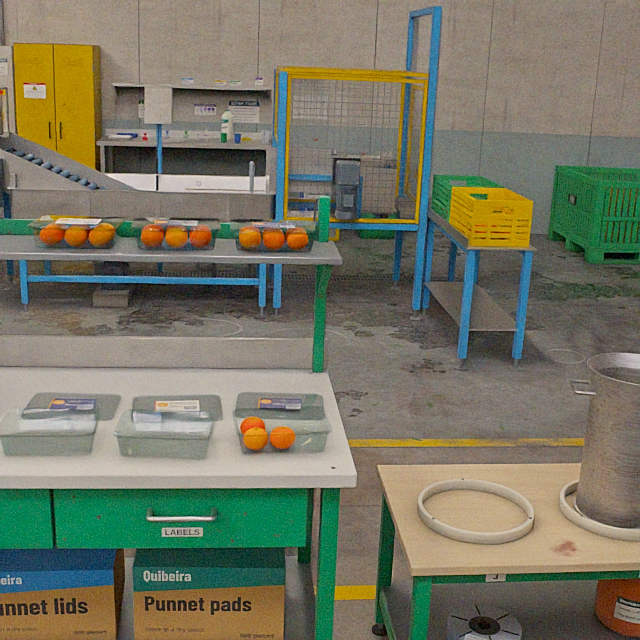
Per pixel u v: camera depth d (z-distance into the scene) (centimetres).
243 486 191.2
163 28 847.6
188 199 577.5
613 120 912.0
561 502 241.5
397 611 258.8
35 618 222.0
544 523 235.0
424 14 586.6
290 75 560.5
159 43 851.3
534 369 522.5
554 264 798.8
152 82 861.1
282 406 225.4
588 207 811.5
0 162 558.1
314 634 212.4
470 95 891.9
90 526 193.8
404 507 240.8
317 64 870.1
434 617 256.6
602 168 895.3
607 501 231.2
